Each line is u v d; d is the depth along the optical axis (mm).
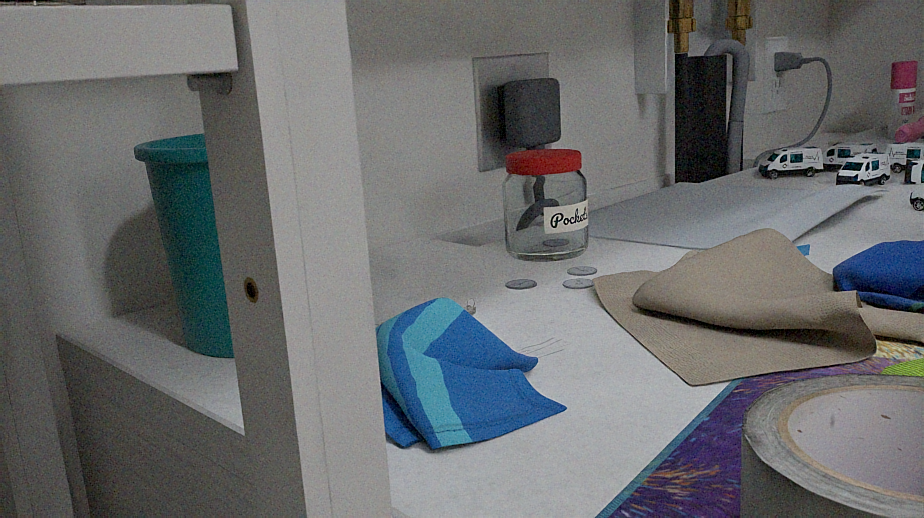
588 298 587
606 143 1016
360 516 280
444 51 814
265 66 235
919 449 292
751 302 487
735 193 932
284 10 237
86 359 554
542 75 913
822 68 1414
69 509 577
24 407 548
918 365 422
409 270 696
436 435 372
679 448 360
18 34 194
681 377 436
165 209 499
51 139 573
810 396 288
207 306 504
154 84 619
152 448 501
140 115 614
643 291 536
